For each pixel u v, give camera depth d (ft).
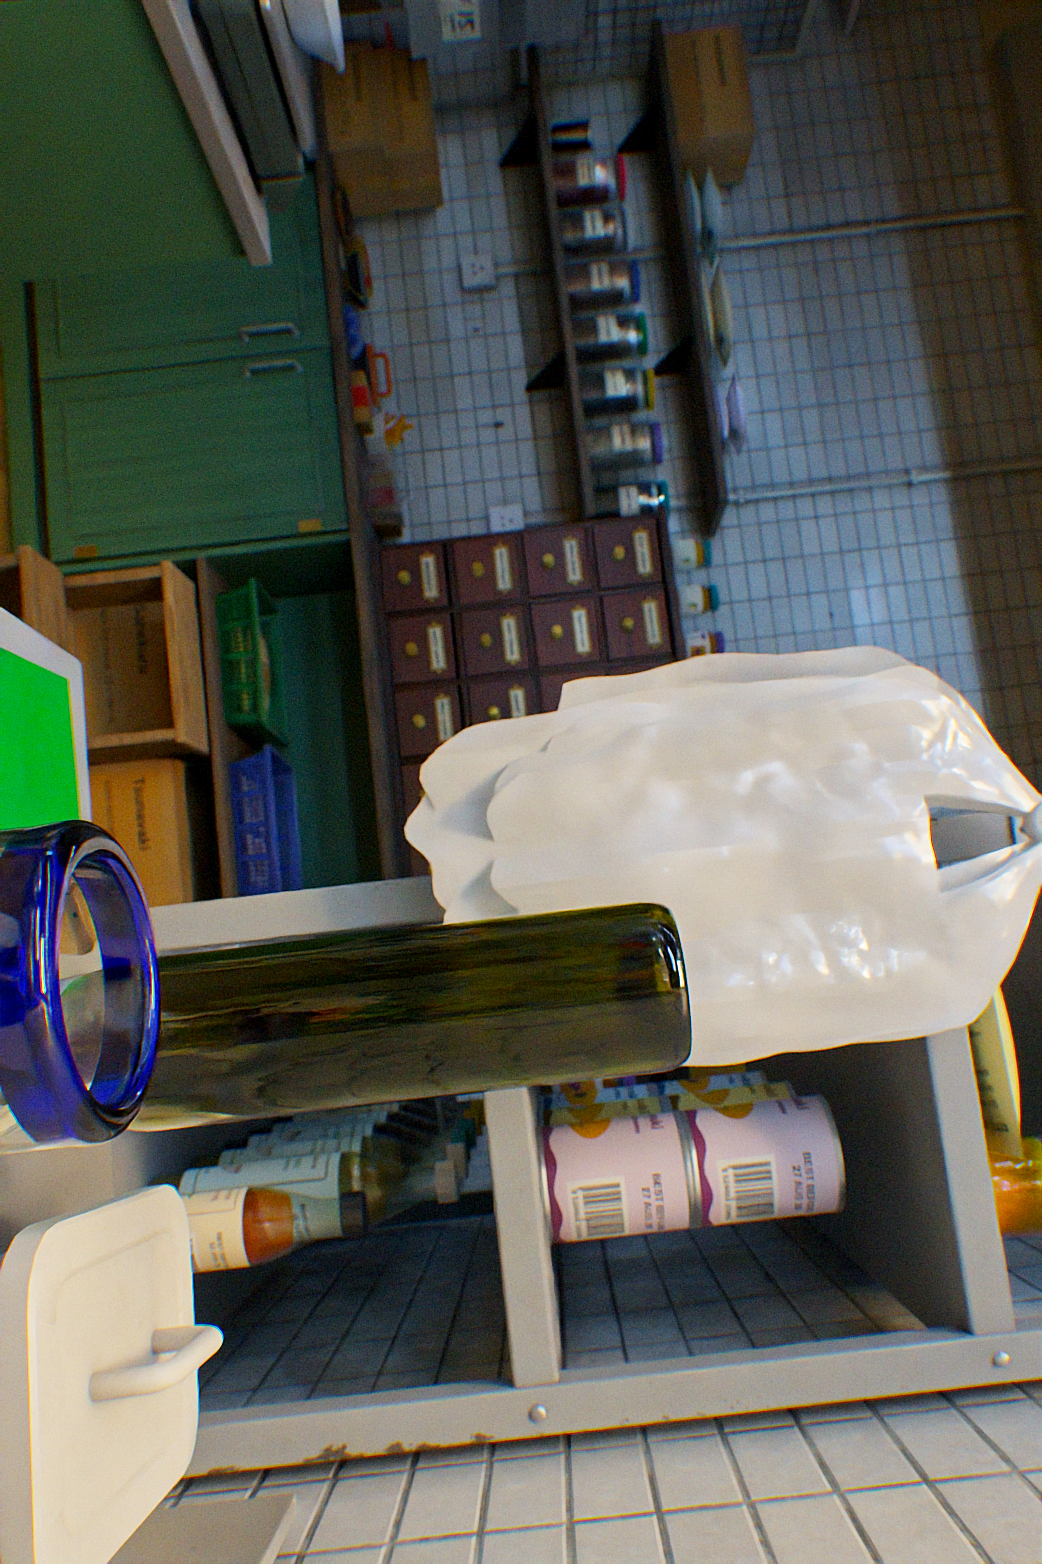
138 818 8.641
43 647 2.169
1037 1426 2.316
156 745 7.984
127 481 8.805
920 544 9.911
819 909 2.430
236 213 5.189
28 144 4.695
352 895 2.620
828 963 2.405
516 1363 2.502
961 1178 2.536
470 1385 2.542
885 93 10.457
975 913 2.416
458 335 10.222
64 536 8.767
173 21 4.159
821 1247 3.919
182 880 8.634
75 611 8.882
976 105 10.428
